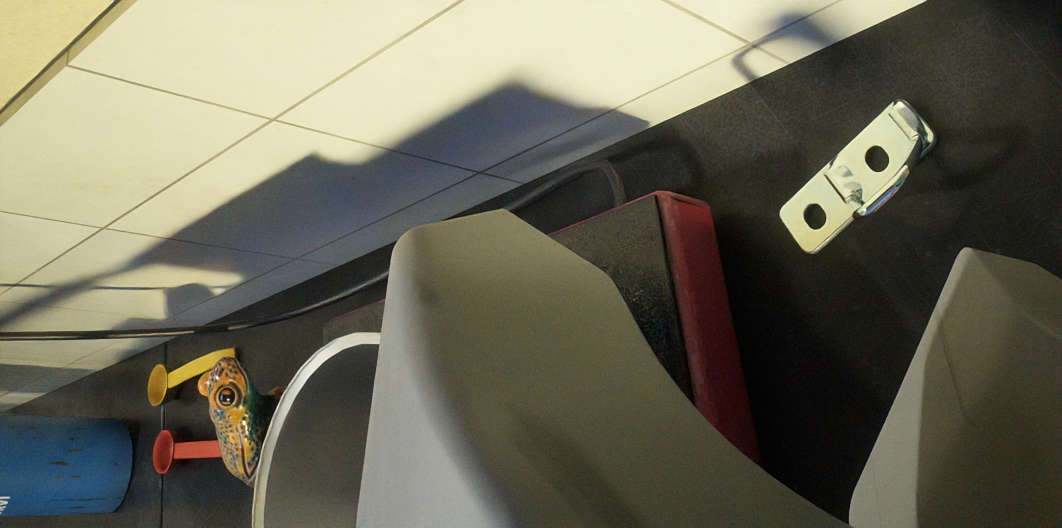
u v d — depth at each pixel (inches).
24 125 18.63
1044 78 16.92
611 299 4.43
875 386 17.45
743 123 21.01
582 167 22.35
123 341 34.70
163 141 20.07
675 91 21.12
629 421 3.55
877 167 18.64
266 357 30.68
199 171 21.69
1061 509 4.59
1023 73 17.20
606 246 19.50
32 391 40.92
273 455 19.67
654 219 18.89
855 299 18.19
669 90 21.03
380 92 19.33
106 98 18.09
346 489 20.79
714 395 17.47
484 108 20.62
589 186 23.48
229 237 25.88
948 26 18.42
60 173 20.86
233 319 32.60
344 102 19.52
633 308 18.63
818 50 20.24
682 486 3.26
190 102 18.67
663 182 22.02
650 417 3.59
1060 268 15.87
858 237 18.50
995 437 5.09
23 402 42.89
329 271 29.61
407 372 4.00
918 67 18.62
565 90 20.35
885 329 17.63
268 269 28.84
